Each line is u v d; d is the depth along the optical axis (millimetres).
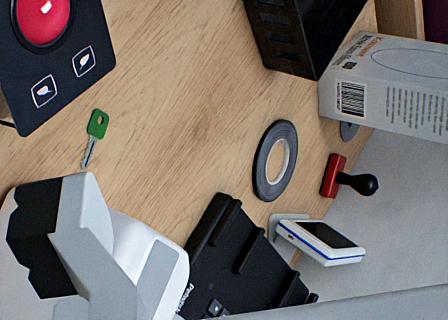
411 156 1112
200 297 797
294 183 970
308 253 911
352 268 1038
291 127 901
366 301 99
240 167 840
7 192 560
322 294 1029
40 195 139
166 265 534
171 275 544
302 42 742
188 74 704
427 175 1085
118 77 623
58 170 599
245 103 806
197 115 738
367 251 1046
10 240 133
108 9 587
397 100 884
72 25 504
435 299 96
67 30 500
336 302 100
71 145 602
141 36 631
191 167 758
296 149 931
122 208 684
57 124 582
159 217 738
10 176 558
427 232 1034
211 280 804
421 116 879
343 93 922
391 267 1021
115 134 643
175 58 679
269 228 943
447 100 846
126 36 615
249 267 844
